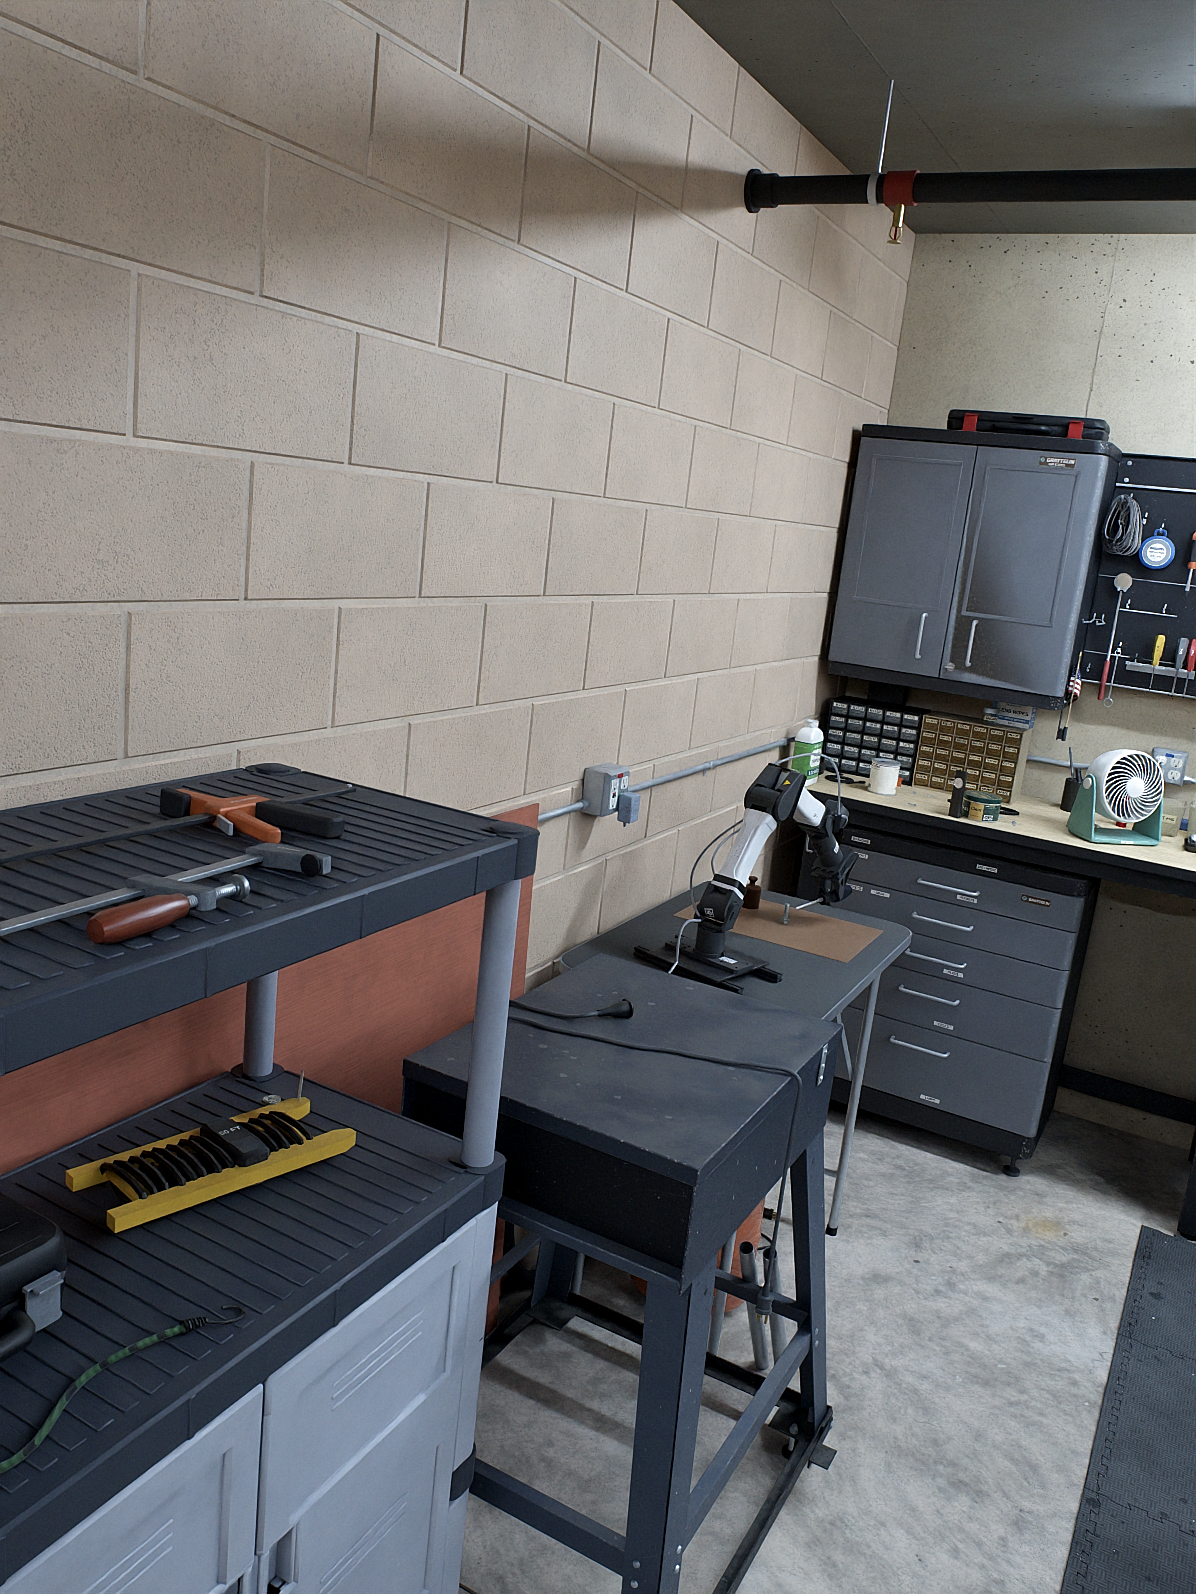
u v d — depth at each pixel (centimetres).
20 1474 105.0
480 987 157.3
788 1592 217.0
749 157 285.5
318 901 120.6
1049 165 316.8
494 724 237.3
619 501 263.9
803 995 263.1
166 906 107.2
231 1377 121.5
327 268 174.4
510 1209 185.3
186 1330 124.0
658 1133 176.1
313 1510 139.6
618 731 284.6
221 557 167.9
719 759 339.5
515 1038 202.0
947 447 371.6
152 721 163.1
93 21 135.4
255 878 124.9
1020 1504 243.1
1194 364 369.5
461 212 197.8
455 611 218.5
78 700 152.1
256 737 180.9
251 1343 124.3
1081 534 357.1
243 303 162.3
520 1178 186.6
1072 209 354.0
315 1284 134.9
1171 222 355.3
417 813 156.8
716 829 351.7
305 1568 140.6
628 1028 210.9
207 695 170.8
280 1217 146.4
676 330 270.1
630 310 251.0
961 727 391.0
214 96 151.6
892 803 372.2
